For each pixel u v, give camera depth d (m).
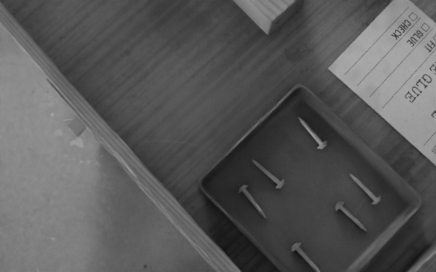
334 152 0.539
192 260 1.279
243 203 0.529
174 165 0.538
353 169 0.536
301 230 0.525
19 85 1.348
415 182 0.538
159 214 1.297
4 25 0.530
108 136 0.512
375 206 0.530
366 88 0.554
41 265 1.271
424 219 0.532
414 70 0.558
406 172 0.540
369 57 0.560
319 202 0.530
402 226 0.515
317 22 0.567
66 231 1.286
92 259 1.276
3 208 1.293
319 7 0.570
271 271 0.521
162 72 0.555
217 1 0.570
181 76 0.554
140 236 1.287
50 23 0.563
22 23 0.563
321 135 0.542
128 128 0.544
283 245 0.522
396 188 0.532
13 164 1.313
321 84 0.555
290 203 0.529
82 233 1.286
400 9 0.570
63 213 1.294
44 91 1.346
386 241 0.512
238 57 0.559
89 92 0.550
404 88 0.554
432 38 0.565
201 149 0.541
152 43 0.560
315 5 0.570
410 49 0.562
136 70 0.555
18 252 1.276
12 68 1.356
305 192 0.531
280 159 0.537
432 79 0.557
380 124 0.549
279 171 0.535
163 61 0.557
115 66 0.555
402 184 0.525
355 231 0.525
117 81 0.553
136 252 1.280
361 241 0.524
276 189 0.531
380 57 0.560
